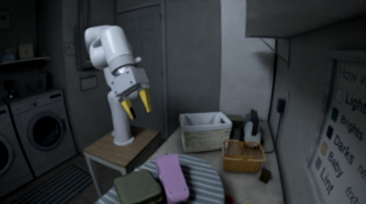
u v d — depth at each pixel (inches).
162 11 79.53
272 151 25.80
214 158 26.45
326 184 7.91
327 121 10.02
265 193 17.23
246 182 19.93
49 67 76.26
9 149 44.91
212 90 78.55
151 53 88.80
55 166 67.81
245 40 37.74
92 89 84.52
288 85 24.56
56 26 65.64
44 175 59.82
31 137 53.49
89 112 83.56
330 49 10.34
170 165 15.53
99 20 82.63
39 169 58.42
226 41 39.97
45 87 67.66
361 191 4.11
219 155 27.17
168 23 80.20
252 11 10.61
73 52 69.59
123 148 32.88
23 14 66.65
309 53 15.42
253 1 8.30
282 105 25.14
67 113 76.37
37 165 57.65
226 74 42.05
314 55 13.99
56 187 54.07
